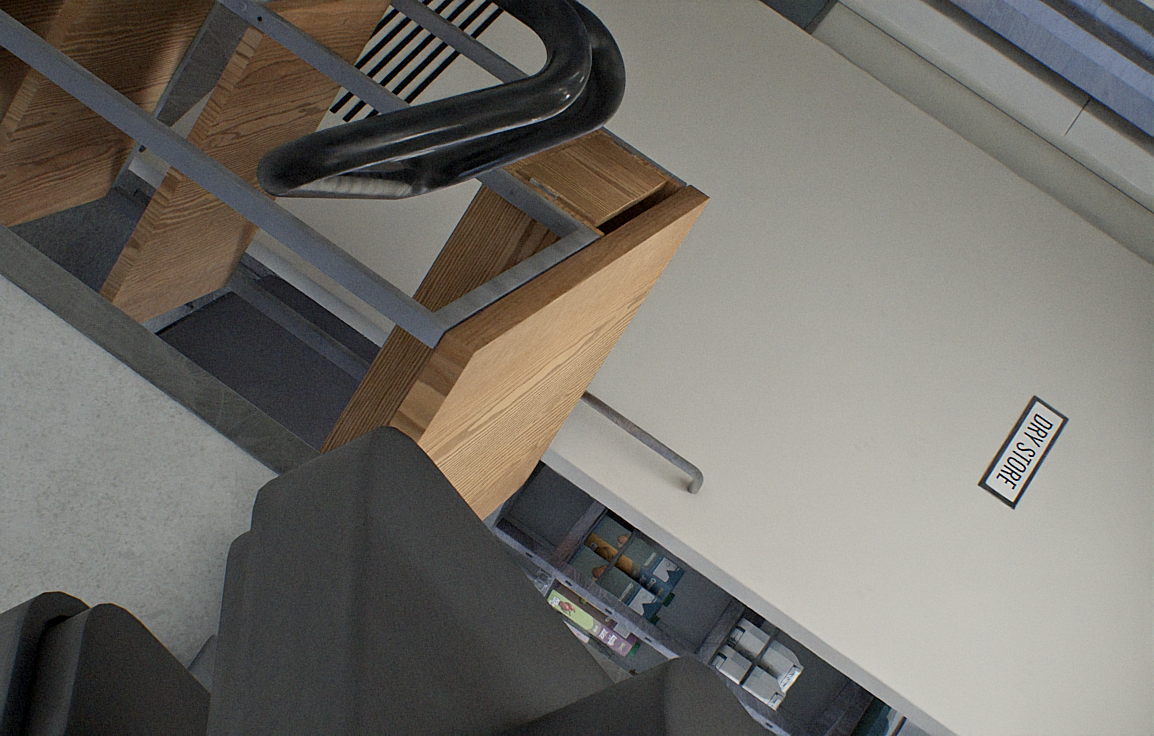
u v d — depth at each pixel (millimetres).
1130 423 3765
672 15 3986
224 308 4157
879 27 4186
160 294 3152
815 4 4173
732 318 3652
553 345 2730
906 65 4155
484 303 2384
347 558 82
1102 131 2465
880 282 3781
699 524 3419
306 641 80
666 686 82
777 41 4023
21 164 3068
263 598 83
